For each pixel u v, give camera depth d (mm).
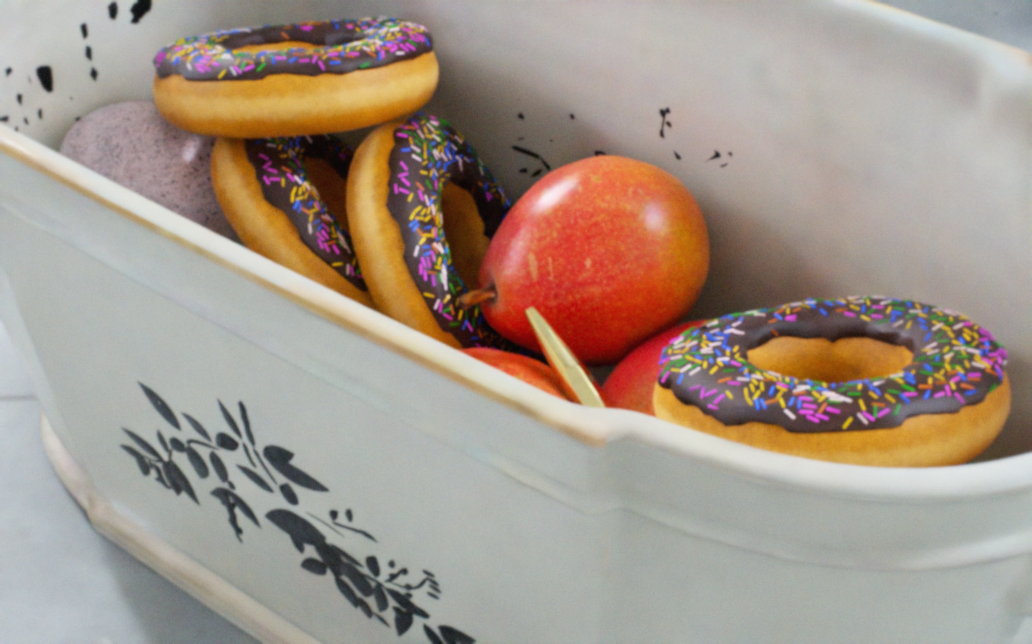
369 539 479
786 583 397
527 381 545
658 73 600
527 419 390
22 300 538
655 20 594
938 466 465
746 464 370
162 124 627
